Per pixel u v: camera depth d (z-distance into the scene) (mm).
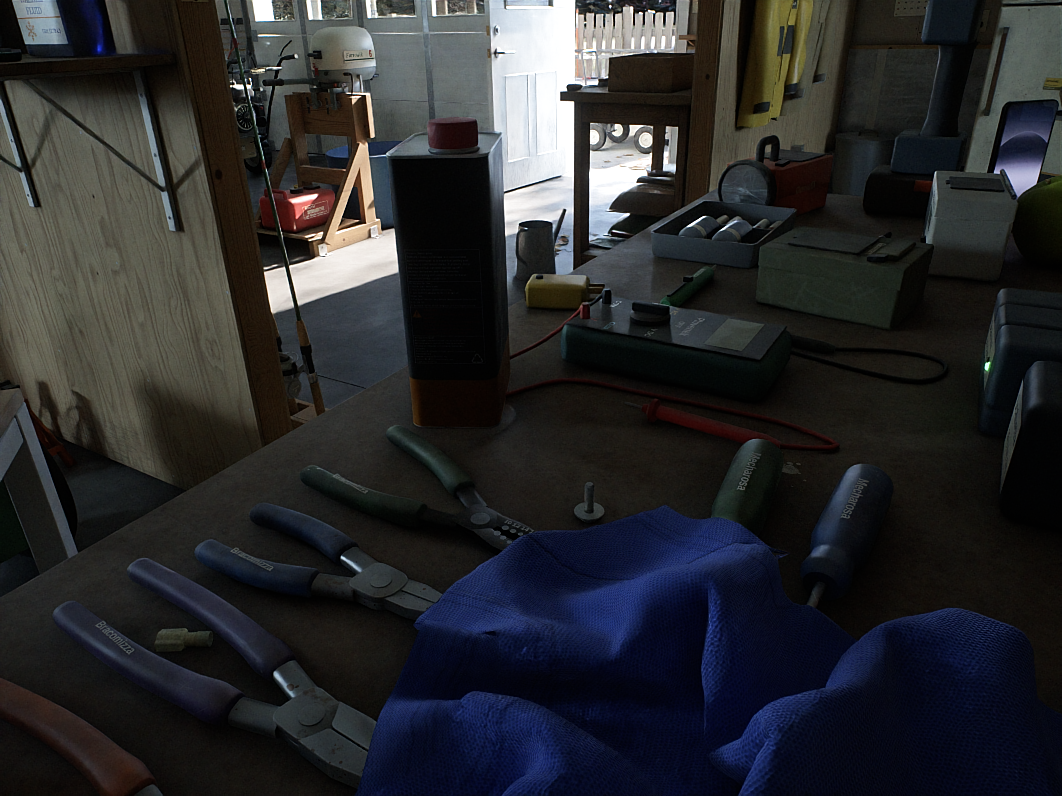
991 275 811
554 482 487
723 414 564
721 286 826
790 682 324
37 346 2247
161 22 1453
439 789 287
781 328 614
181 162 1583
